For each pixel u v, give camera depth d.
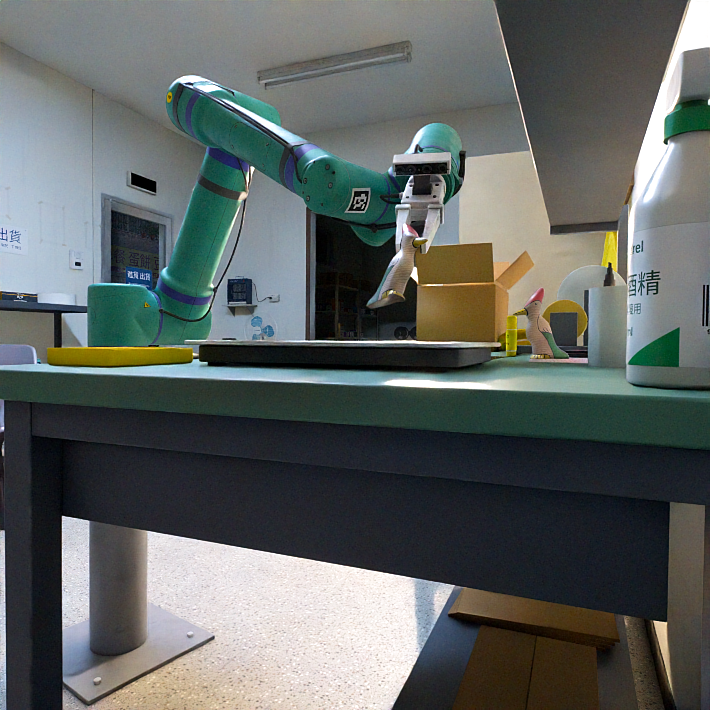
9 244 4.071
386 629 1.696
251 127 1.126
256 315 5.664
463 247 1.623
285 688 1.405
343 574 2.092
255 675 1.459
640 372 0.390
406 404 0.385
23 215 4.173
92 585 1.532
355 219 1.035
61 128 4.464
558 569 0.416
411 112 5.167
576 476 0.374
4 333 4.051
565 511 0.413
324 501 0.489
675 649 1.245
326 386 0.408
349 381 0.422
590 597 0.408
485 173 3.551
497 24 3.720
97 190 4.806
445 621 1.371
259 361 0.629
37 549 0.582
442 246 1.644
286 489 0.503
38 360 3.995
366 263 10.618
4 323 4.050
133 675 1.433
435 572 0.452
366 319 10.641
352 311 9.136
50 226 4.387
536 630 1.297
